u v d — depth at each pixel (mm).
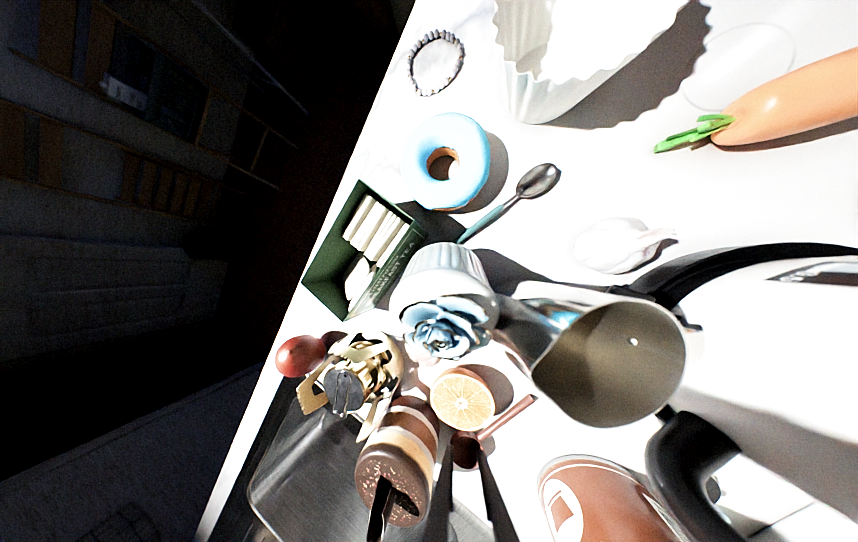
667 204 143
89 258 1015
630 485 152
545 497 173
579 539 135
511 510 205
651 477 105
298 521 358
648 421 161
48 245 899
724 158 132
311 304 256
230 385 1368
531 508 198
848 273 82
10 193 850
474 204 183
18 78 749
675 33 133
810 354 75
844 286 78
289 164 1343
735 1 123
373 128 204
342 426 481
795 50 119
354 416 250
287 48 1032
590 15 134
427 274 103
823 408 71
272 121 1346
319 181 1286
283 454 403
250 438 328
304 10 1002
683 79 134
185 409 1140
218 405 1235
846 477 68
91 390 2184
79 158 936
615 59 126
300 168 1319
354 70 1131
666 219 144
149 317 1362
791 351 79
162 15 914
